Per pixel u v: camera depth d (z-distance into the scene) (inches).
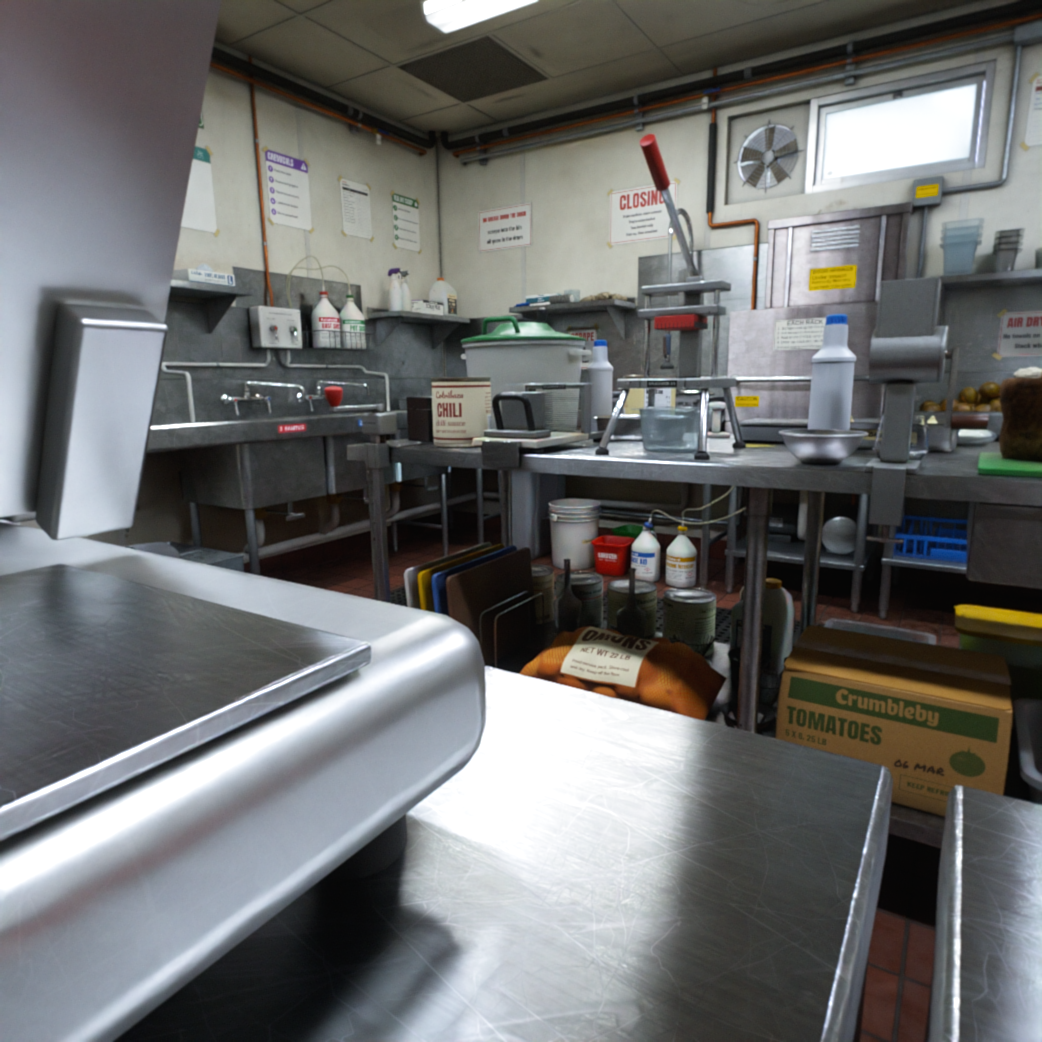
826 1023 7.05
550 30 129.65
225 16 123.20
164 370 127.11
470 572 76.69
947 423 47.17
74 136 9.58
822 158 140.05
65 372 10.78
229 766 6.29
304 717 7.06
